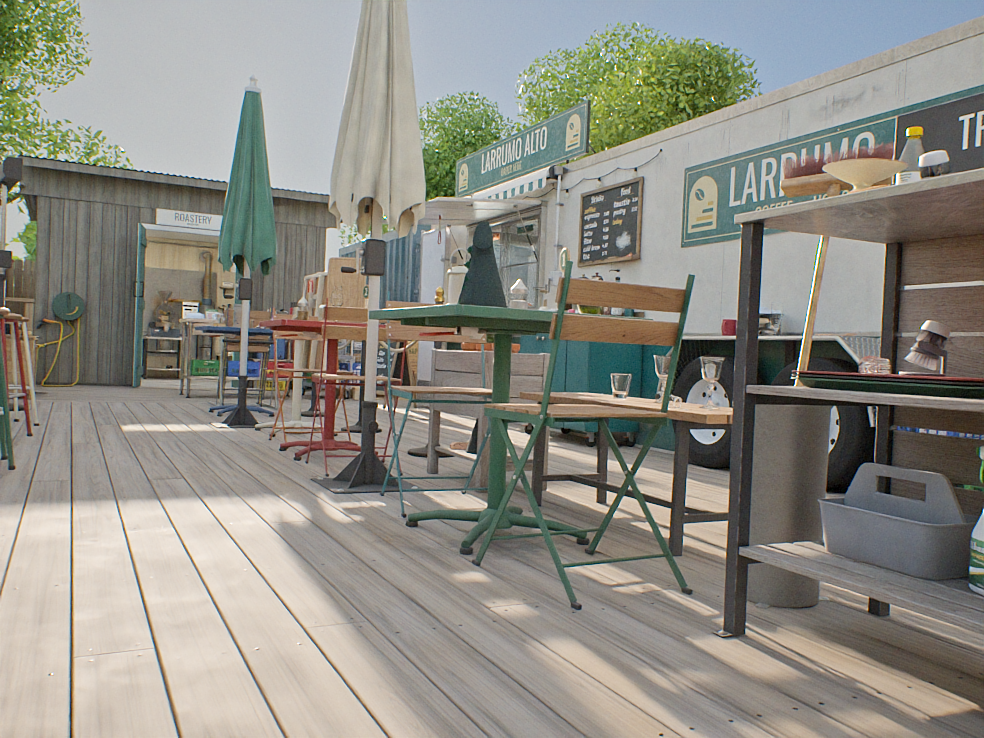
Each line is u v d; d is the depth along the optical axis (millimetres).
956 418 1958
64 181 10634
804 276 4651
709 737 1383
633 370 5895
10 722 1342
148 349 13990
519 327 2747
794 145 4738
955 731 1457
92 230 10796
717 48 15209
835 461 4084
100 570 2225
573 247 6815
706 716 1464
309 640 1756
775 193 4853
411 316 2645
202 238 13900
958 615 1437
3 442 4111
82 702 1421
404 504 3351
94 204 10798
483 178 8457
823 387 1829
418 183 3677
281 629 1818
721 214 5251
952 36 3917
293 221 11902
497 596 2128
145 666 1584
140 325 10807
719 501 3757
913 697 1598
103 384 10915
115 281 10931
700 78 15114
